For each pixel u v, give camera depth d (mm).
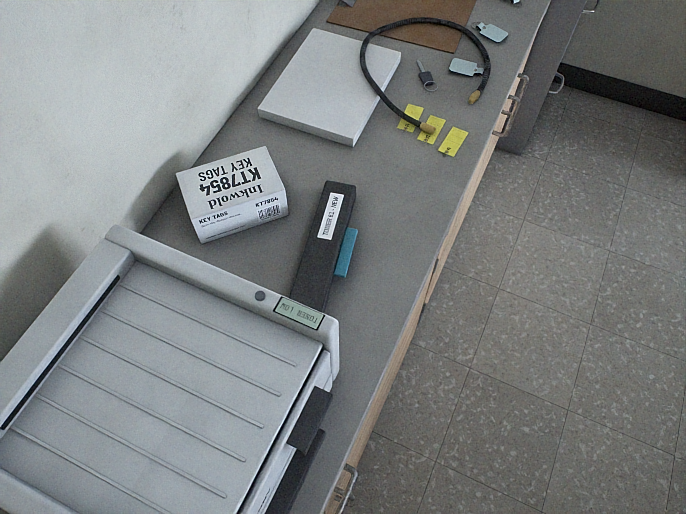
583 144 2148
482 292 1823
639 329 1755
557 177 2066
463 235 1937
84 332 729
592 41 2113
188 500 626
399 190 1059
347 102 1143
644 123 2202
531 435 1590
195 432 664
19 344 692
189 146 1059
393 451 1569
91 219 876
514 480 1529
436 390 1657
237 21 1051
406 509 1492
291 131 1136
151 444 657
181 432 664
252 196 953
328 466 805
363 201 1046
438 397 1646
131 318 739
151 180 986
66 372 702
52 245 818
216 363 705
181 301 752
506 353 1716
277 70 1228
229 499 626
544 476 1534
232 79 1113
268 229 1014
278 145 1117
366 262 978
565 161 2105
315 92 1158
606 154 2122
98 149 832
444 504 1498
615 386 1662
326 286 910
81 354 714
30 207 752
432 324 1766
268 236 1006
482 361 1703
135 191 955
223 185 965
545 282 1841
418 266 974
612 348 1723
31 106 692
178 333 728
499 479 1530
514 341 1736
